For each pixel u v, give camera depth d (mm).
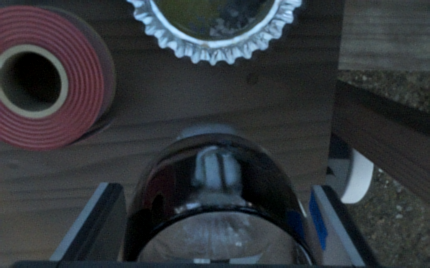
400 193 1063
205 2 224
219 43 231
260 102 244
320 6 228
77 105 215
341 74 962
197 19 227
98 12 225
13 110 214
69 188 257
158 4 224
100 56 214
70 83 211
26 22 201
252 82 239
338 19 230
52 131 219
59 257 106
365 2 724
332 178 772
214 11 226
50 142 221
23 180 254
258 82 240
